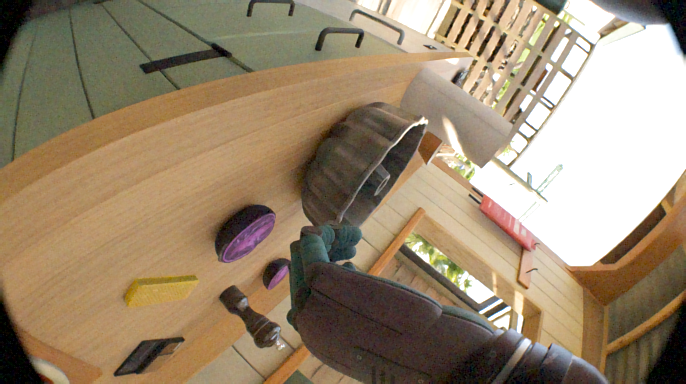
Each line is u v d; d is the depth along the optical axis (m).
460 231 1.020
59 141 0.118
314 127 0.350
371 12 1.024
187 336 0.431
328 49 0.438
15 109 0.128
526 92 2.648
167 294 0.273
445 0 2.552
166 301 0.278
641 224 1.025
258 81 0.243
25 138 0.120
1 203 0.069
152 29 0.323
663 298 0.596
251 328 0.416
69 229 0.130
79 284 0.156
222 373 0.456
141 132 0.153
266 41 0.386
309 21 0.563
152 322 0.296
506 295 0.917
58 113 0.153
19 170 0.089
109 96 0.191
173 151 0.188
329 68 0.318
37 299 0.111
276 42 0.394
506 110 3.423
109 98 0.189
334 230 0.175
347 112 0.400
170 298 0.283
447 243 0.998
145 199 0.188
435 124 0.548
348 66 0.345
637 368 0.488
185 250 0.278
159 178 0.190
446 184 1.221
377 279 0.119
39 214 0.101
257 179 0.318
